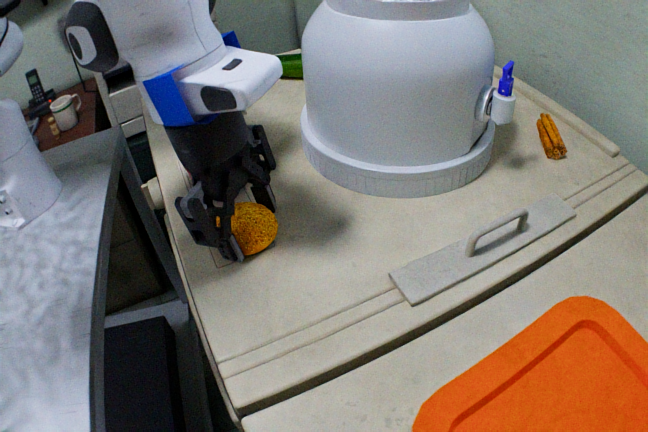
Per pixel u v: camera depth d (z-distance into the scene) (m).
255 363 0.396
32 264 0.651
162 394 1.049
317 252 0.490
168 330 1.241
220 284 0.466
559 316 0.286
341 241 0.499
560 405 0.243
